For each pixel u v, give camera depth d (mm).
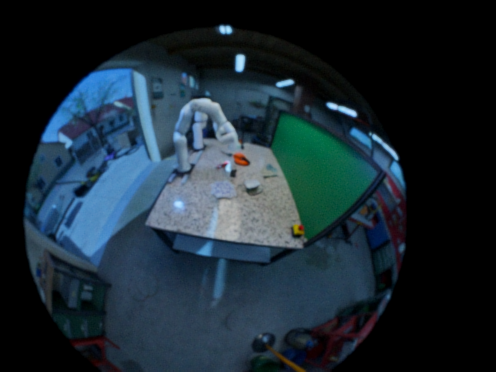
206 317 885
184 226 670
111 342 409
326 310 749
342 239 1382
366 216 712
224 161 1096
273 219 724
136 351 473
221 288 1069
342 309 647
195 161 1024
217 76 2248
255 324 829
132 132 2937
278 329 757
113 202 1655
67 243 1020
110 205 1614
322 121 2548
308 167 626
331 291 898
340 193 348
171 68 944
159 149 2199
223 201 788
